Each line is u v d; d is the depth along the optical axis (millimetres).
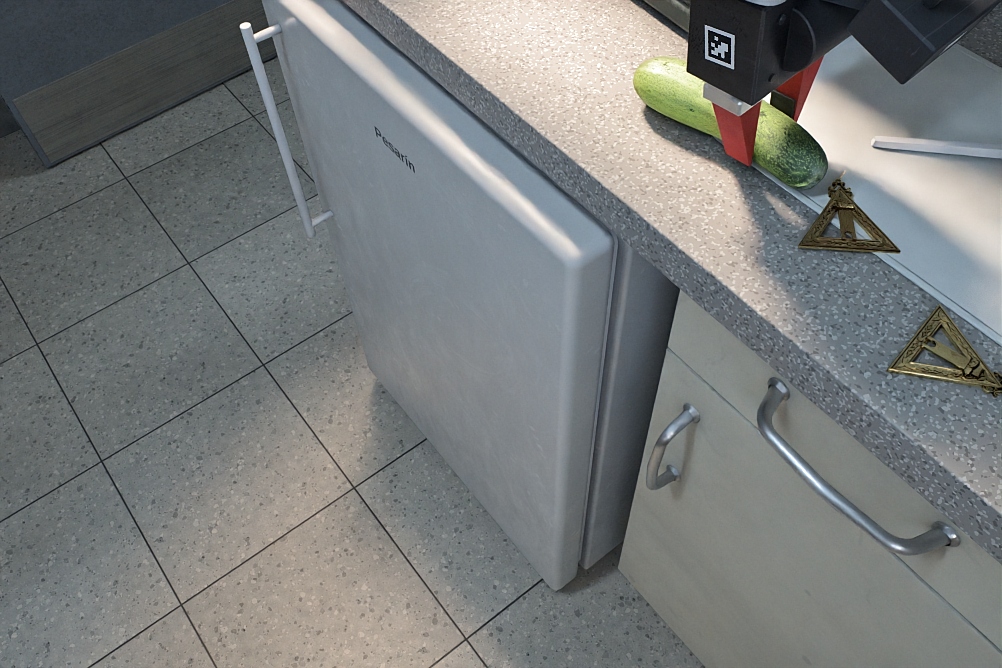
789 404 666
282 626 1360
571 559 1258
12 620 1378
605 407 945
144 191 1939
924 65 468
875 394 528
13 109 1844
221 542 1445
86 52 1871
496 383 1003
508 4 777
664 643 1328
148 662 1333
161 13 1927
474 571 1404
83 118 1961
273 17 956
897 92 689
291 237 1845
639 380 945
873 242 594
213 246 1836
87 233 1869
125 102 2005
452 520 1457
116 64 1932
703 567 980
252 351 1673
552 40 744
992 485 491
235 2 2029
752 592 907
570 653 1324
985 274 578
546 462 1008
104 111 1984
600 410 960
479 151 758
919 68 462
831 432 641
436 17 768
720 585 968
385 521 1459
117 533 1460
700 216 619
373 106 850
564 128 678
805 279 582
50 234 1871
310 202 1904
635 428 1047
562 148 664
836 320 562
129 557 1434
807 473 618
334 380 1628
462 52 738
